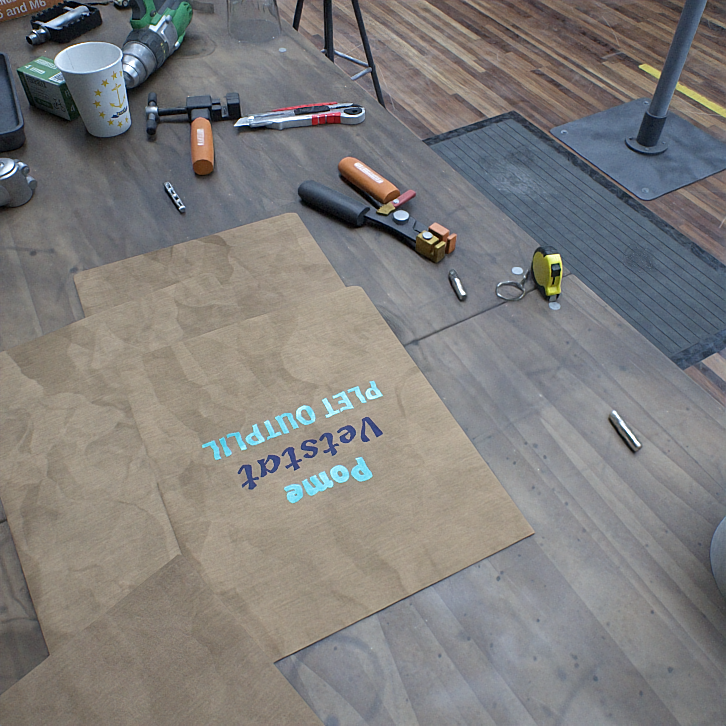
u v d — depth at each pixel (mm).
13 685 459
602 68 2874
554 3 3287
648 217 2224
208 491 551
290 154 868
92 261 736
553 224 2198
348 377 629
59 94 890
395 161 859
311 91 970
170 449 576
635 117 2616
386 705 454
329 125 912
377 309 691
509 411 610
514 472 569
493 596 502
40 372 633
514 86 2775
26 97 956
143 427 590
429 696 458
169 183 814
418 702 455
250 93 966
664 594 503
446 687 461
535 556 522
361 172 807
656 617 492
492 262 737
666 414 608
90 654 472
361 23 2347
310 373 631
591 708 453
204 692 457
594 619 491
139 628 483
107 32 1086
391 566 514
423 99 2706
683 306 1962
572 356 652
